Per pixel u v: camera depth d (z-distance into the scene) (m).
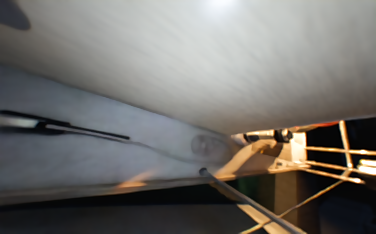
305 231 2.501
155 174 0.402
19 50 0.205
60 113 0.301
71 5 0.121
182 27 0.125
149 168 0.395
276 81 0.180
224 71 0.177
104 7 0.118
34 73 0.280
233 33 0.123
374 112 0.218
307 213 2.713
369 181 0.576
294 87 0.187
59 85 0.309
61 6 0.123
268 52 0.137
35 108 0.280
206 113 0.358
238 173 0.624
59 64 0.227
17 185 0.249
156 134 0.427
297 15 0.101
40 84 0.291
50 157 0.280
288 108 0.253
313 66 0.146
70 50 0.185
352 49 0.120
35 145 0.271
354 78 0.153
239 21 0.111
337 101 0.204
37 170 0.266
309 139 3.736
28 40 0.178
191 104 0.311
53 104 0.297
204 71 0.184
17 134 0.260
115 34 0.145
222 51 0.145
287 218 2.575
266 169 0.791
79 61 0.209
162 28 0.129
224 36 0.127
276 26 0.111
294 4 0.094
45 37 0.168
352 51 0.122
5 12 0.137
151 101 0.334
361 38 0.109
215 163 0.556
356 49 0.119
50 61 0.222
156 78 0.222
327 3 0.091
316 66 0.145
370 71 0.140
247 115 0.324
